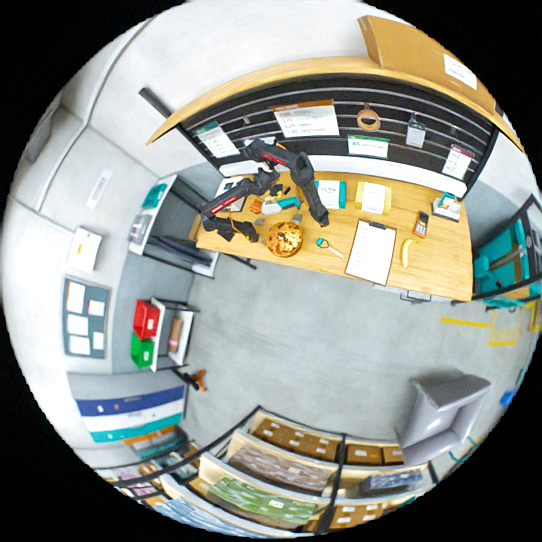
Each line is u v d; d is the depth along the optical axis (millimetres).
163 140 965
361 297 1539
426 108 284
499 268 432
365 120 526
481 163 264
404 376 1121
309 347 1591
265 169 1087
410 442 519
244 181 701
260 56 340
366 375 1291
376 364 1289
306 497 292
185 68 366
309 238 941
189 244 2253
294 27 161
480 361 644
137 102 517
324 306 1655
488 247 590
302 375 1526
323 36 184
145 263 1672
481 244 683
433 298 732
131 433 821
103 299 1181
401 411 975
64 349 597
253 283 2018
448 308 1105
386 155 667
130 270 1496
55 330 543
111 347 1231
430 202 701
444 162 470
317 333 1604
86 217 904
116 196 1167
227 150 1001
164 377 1777
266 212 1058
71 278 807
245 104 620
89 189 851
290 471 619
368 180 892
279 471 616
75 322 819
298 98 528
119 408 837
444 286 583
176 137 938
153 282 1807
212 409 1734
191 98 590
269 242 909
